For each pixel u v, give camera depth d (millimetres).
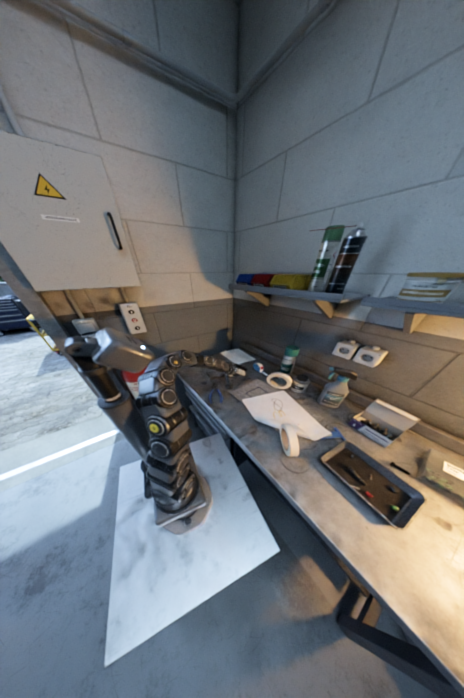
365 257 566
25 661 598
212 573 416
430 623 286
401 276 519
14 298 3451
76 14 432
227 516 511
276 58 525
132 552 447
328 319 740
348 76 453
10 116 452
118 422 326
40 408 1693
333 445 574
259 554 443
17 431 1454
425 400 588
